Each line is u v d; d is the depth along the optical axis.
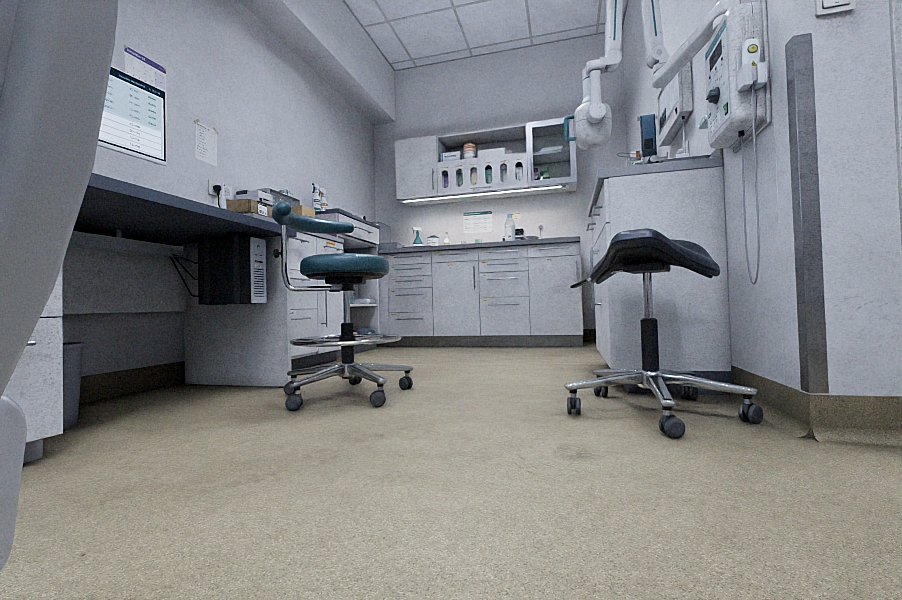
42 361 1.036
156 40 2.106
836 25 1.066
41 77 0.059
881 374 1.031
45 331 1.044
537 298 3.494
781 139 1.165
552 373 2.162
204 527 0.705
